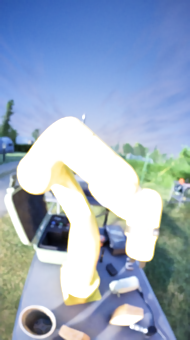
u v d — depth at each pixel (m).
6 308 0.460
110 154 0.207
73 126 0.178
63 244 0.562
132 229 0.252
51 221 0.621
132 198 0.241
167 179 5.811
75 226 0.310
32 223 0.477
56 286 0.354
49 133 0.175
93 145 0.192
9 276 0.733
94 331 0.219
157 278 1.019
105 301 0.332
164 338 0.179
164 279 1.002
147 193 0.251
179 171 5.801
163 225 2.142
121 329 0.230
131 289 0.382
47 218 0.617
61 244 0.558
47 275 0.389
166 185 5.961
